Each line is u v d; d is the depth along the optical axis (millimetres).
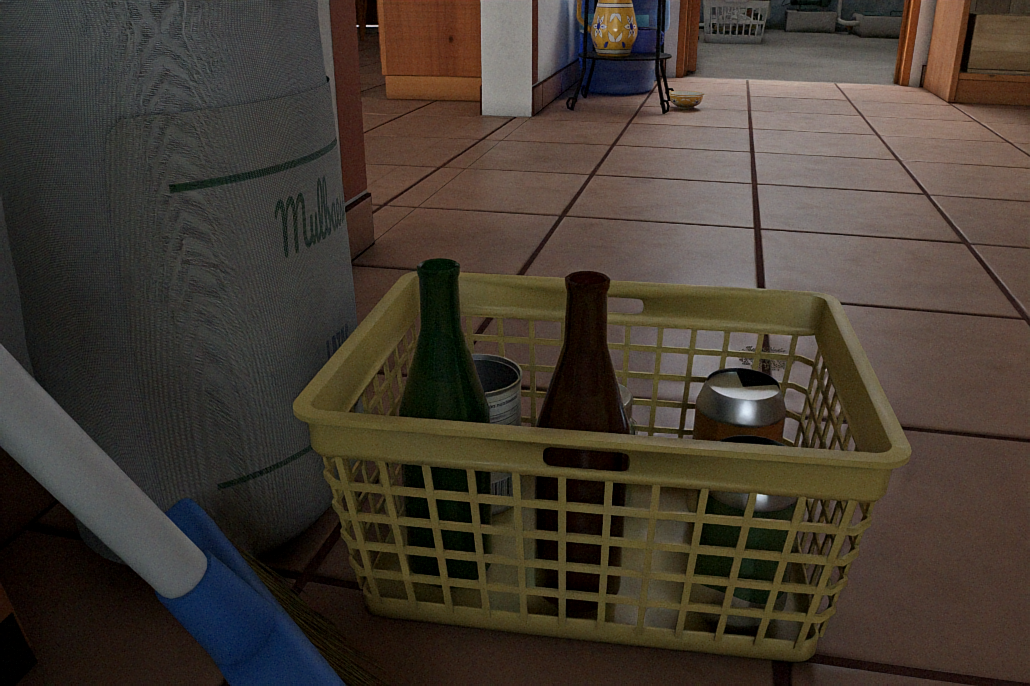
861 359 570
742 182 1774
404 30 2784
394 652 558
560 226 1469
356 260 1305
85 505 303
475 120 2480
